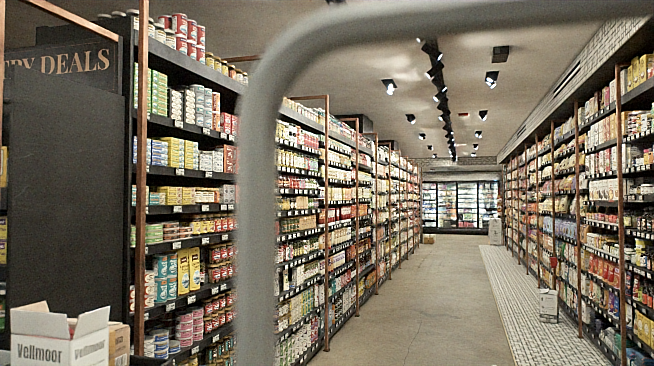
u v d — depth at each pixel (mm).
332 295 4718
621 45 3025
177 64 2135
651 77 2945
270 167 266
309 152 4061
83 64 1838
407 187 10476
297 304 3714
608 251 3929
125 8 3129
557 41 3786
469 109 6704
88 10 3163
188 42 2295
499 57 3982
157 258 2052
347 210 5354
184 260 2243
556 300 5162
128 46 1843
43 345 1098
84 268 1619
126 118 1834
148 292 1966
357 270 5491
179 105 2185
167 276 2118
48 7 1490
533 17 224
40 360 1099
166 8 3129
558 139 5821
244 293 260
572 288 5136
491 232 13562
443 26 236
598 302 4277
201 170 2328
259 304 259
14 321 1122
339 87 5370
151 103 1992
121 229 1796
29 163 1417
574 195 5788
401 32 243
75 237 1583
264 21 3359
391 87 5065
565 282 5510
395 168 9216
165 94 2084
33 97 1433
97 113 1683
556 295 5167
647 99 3424
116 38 1782
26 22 3381
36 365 1102
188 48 2294
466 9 230
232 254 2675
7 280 1355
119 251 1785
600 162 4132
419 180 14265
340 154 5114
